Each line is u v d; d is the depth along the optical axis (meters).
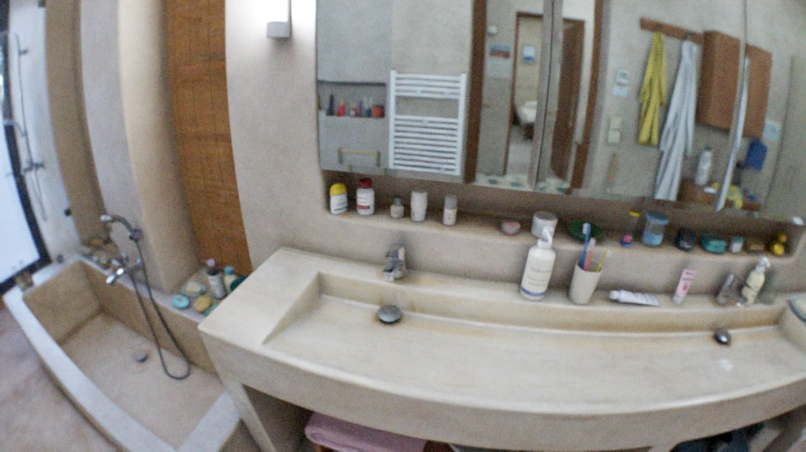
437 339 0.760
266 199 0.956
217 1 0.986
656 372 0.552
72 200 1.398
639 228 0.844
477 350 0.713
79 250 1.465
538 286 0.758
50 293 1.161
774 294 0.622
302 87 0.807
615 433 0.468
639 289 0.767
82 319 1.372
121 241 1.261
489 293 0.813
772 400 0.350
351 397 0.577
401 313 0.853
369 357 0.651
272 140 0.881
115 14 0.842
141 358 1.271
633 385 0.520
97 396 0.689
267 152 0.898
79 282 1.383
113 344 1.315
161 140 1.181
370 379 0.564
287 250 0.978
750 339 0.574
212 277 1.252
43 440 0.631
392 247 0.820
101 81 0.962
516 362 0.658
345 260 0.945
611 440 0.478
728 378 0.446
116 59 0.904
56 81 1.174
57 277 1.224
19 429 0.582
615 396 0.494
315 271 0.887
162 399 1.104
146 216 1.138
